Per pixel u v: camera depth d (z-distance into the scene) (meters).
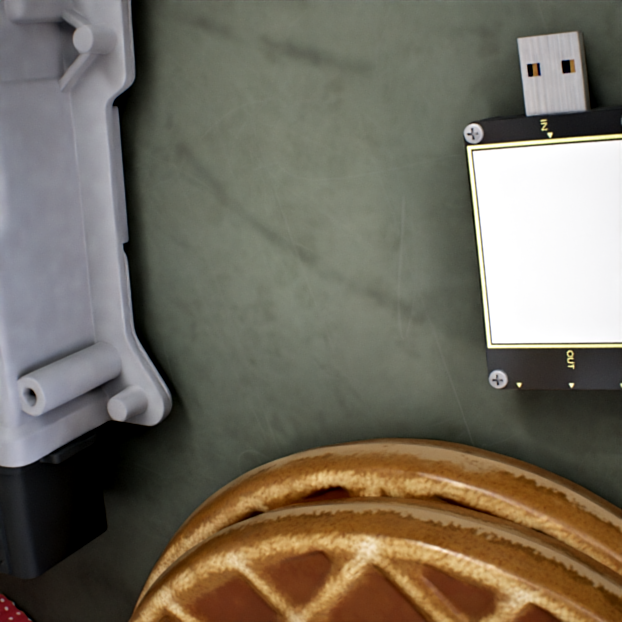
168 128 0.235
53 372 0.228
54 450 0.235
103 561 0.283
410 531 0.188
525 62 0.183
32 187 0.225
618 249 0.179
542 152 0.181
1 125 0.215
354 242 0.220
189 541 0.238
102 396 0.251
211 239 0.237
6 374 0.223
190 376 0.250
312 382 0.234
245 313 0.238
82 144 0.236
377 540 0.190
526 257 0.188
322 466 0.217
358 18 0.206
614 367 0.185
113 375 0.246
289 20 0.214
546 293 0.188
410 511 0.194
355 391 0.229
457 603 0.186
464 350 0.214
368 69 0.208
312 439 0.238
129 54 0.226
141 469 0.266
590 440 0.206
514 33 0.192
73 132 0.237
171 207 0.240
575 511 0.195
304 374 0.235
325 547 0.195
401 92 0.206
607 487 0.207
